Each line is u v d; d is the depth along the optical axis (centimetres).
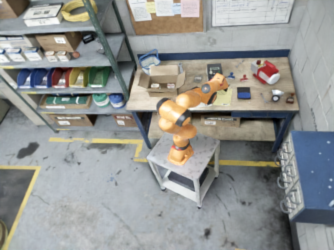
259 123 288.3
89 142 329.5
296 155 141.0
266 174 274.9
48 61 235.6
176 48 259.5
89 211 276.2
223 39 244.3
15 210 287.4
